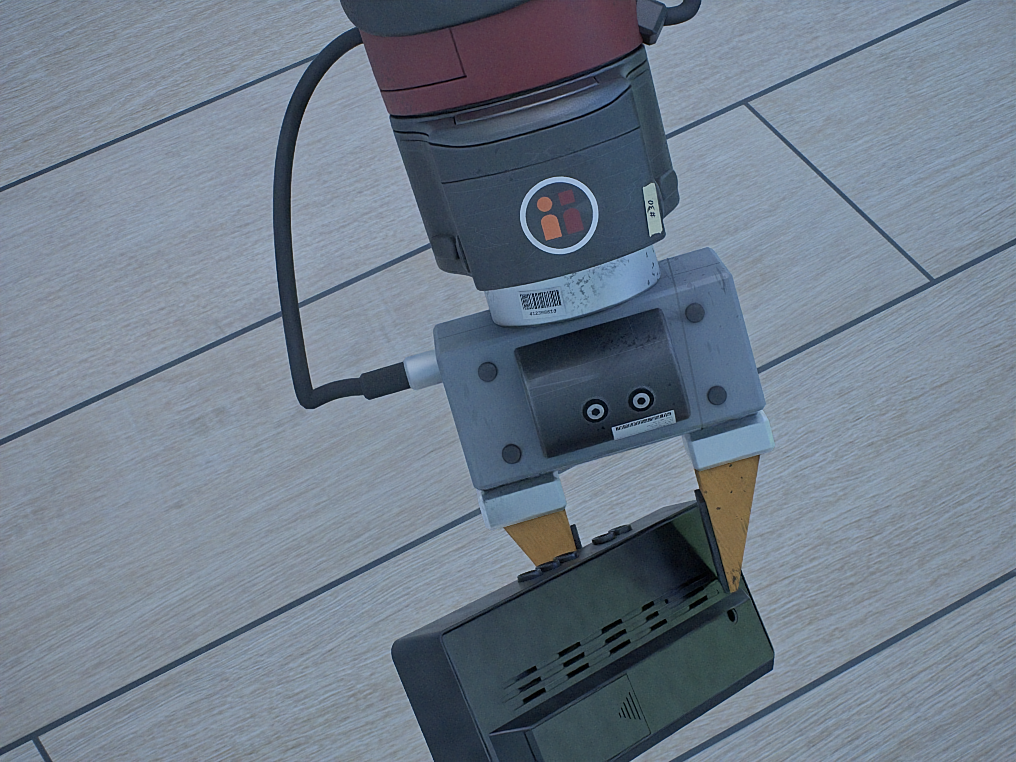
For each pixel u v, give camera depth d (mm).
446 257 771
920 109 1372
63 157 1375
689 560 824
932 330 1260
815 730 1101
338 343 1272
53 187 1359
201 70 1420
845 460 1205
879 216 1317
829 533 1175
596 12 747
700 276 782
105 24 1451
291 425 1235
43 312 1295
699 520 835
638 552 804
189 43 1437
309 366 1262
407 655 726
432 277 1301
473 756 722
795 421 1223
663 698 776
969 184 1331
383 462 1217
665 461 1209
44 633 1155
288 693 1127
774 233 1312
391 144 1371
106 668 1140
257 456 1223
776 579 1158
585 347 771
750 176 1342
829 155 1350
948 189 1329
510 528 806
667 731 775
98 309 1295
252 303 1293
